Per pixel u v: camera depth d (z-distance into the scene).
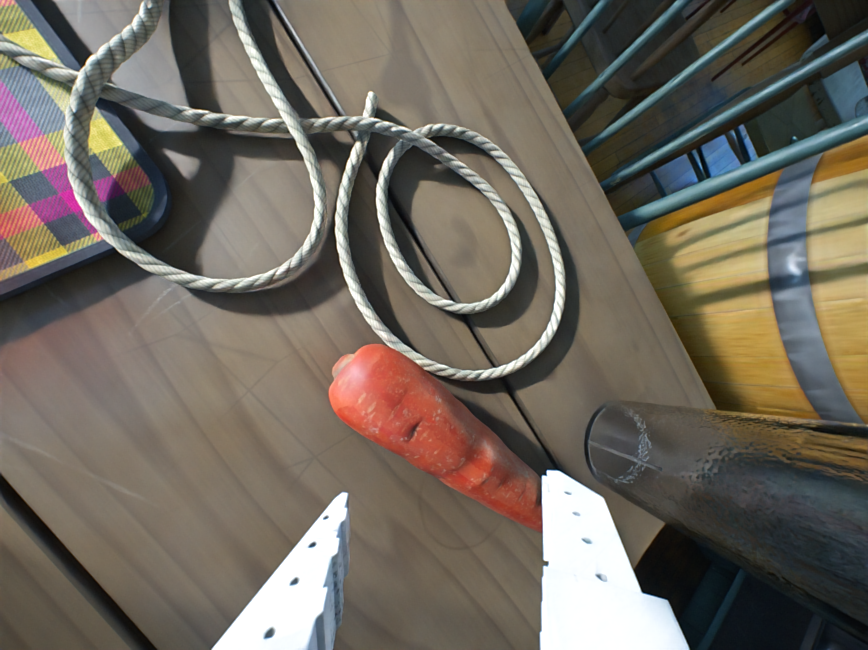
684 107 1.542
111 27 0.123
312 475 0.134
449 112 0.175
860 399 0.489
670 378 0.220
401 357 0.119
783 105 0.960
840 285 0.464
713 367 0.641
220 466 0.122
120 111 0.121
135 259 0.111
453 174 0.172
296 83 0.146
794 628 0.772
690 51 0.807
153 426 0.116
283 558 0.127
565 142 0.205
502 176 0.184
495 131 0.185
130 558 0.110
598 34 0.680
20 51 0.104
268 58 0.143
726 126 0.851
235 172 0.134
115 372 0.114
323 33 0.153
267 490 0.127
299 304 0.138
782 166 0.309
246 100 0.138
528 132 0.194
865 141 0.506
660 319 0.222
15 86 0.107
